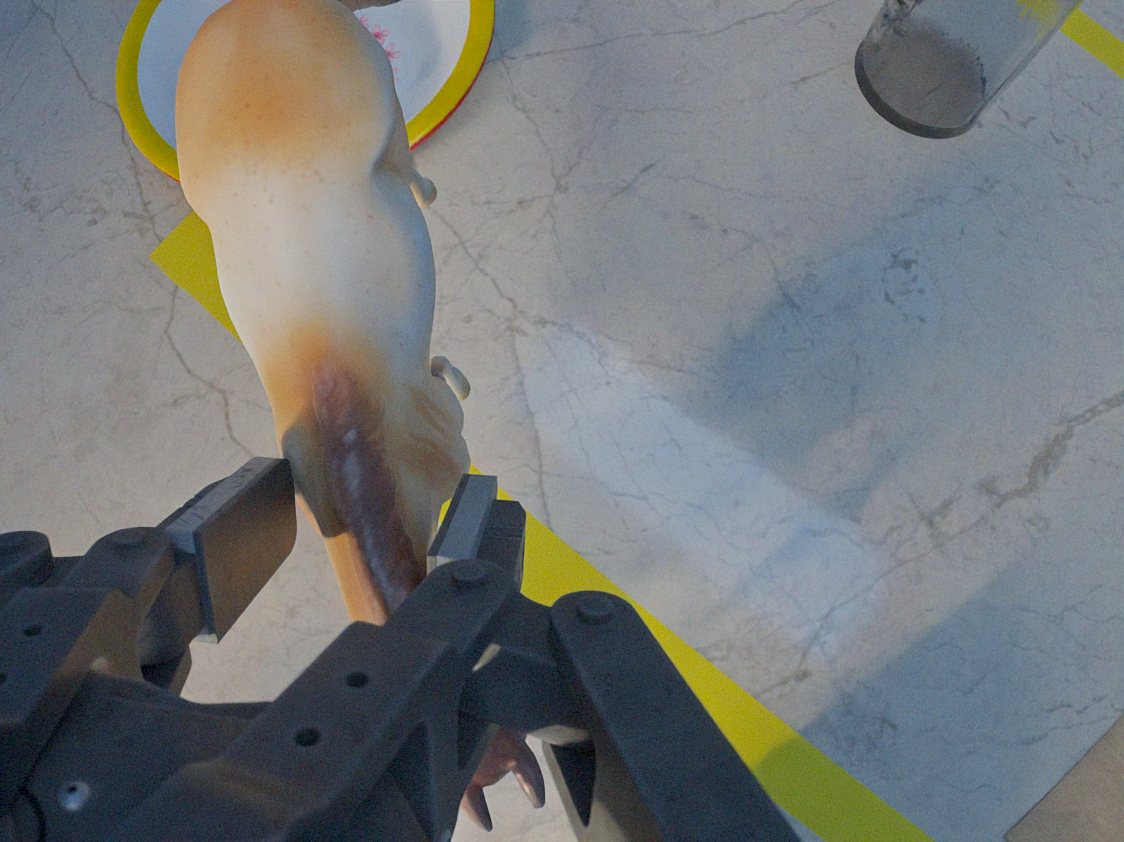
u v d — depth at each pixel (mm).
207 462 341
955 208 371
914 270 362
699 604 323
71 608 73
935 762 304
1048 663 313
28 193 381
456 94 334
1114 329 353
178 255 368
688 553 329
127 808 55
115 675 77
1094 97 390
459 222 370
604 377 349
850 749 306
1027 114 386
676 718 72
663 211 371
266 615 324
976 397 345
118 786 57
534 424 344
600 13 403
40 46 408
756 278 361
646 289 360
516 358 352
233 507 116
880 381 348
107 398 350
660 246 366
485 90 390
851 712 310
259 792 50
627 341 354
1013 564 325
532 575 327
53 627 69
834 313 356
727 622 321
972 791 300
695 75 391
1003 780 300
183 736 64
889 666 315
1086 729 304
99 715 65
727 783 63
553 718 90
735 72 392
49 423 347
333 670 69
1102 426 341
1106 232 367
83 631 70
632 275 362
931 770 303
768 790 303
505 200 373
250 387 350
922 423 342
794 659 317
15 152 388
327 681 67
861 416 343
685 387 348
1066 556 325
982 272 361
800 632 320
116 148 386
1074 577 322
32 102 397
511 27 401
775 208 371
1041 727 306
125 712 66
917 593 323
